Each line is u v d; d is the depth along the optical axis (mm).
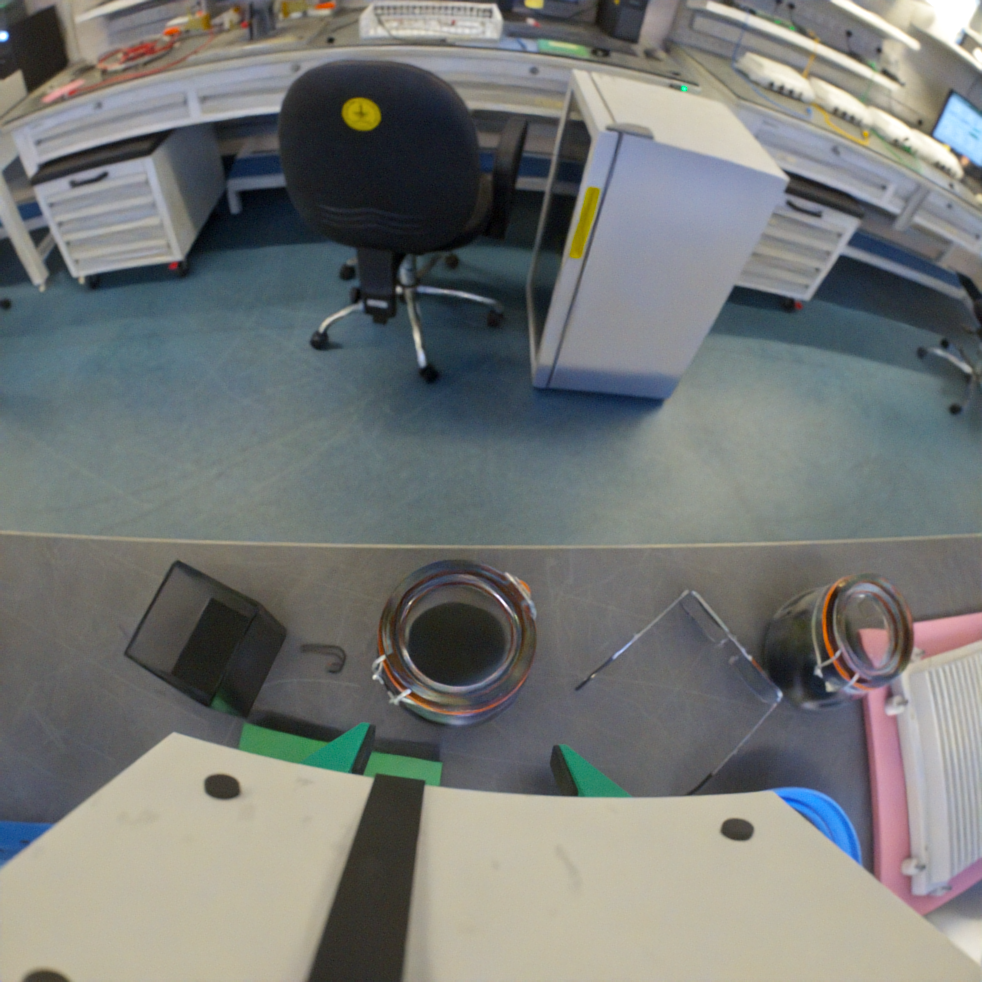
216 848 54
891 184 1450
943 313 2435
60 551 390
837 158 1409
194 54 1070
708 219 1058
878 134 1542
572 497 1469
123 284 1707
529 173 1995
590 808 84
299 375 1563
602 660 412
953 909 300
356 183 979
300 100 796
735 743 388
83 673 345
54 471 1302
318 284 1769
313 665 384
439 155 911
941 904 305
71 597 373
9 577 367
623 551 460
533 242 2015
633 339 1430
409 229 1095
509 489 1458
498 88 1301
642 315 1347
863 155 1355
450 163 933
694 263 1178
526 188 2014
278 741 342
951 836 301
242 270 1779
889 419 1834
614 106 976
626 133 887
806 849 67
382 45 1124
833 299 2187
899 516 1600
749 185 961
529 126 2029
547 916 53
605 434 1585
